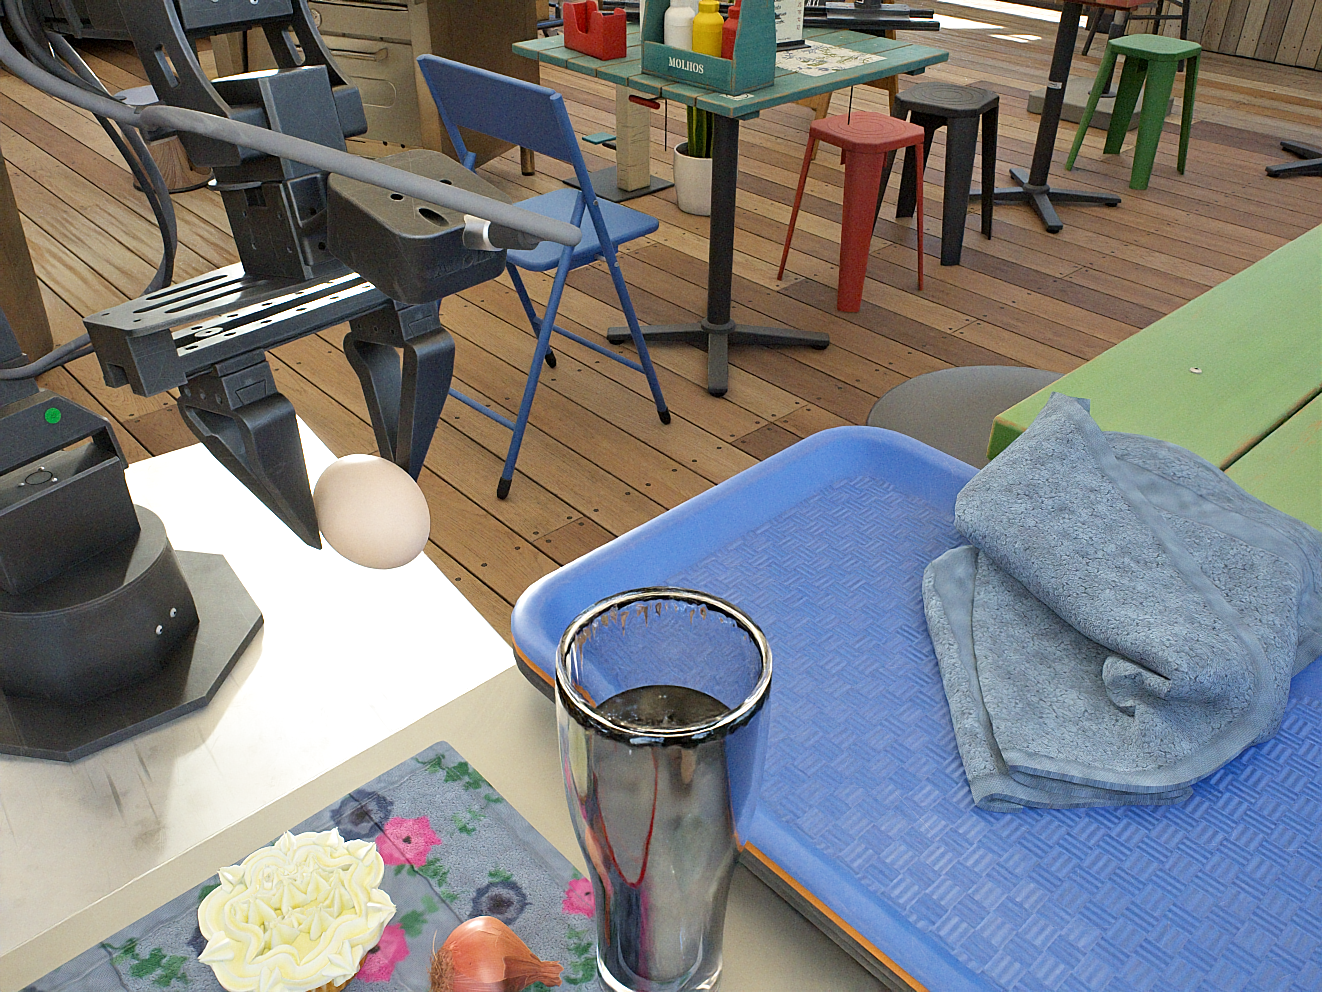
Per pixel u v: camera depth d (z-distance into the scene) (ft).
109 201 12.391
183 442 8.183
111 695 2.384
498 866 1.602
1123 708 1.718
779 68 7.711
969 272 10.940
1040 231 11.877
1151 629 1.712
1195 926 1.466
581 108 15.671
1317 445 2.286
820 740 1.733
